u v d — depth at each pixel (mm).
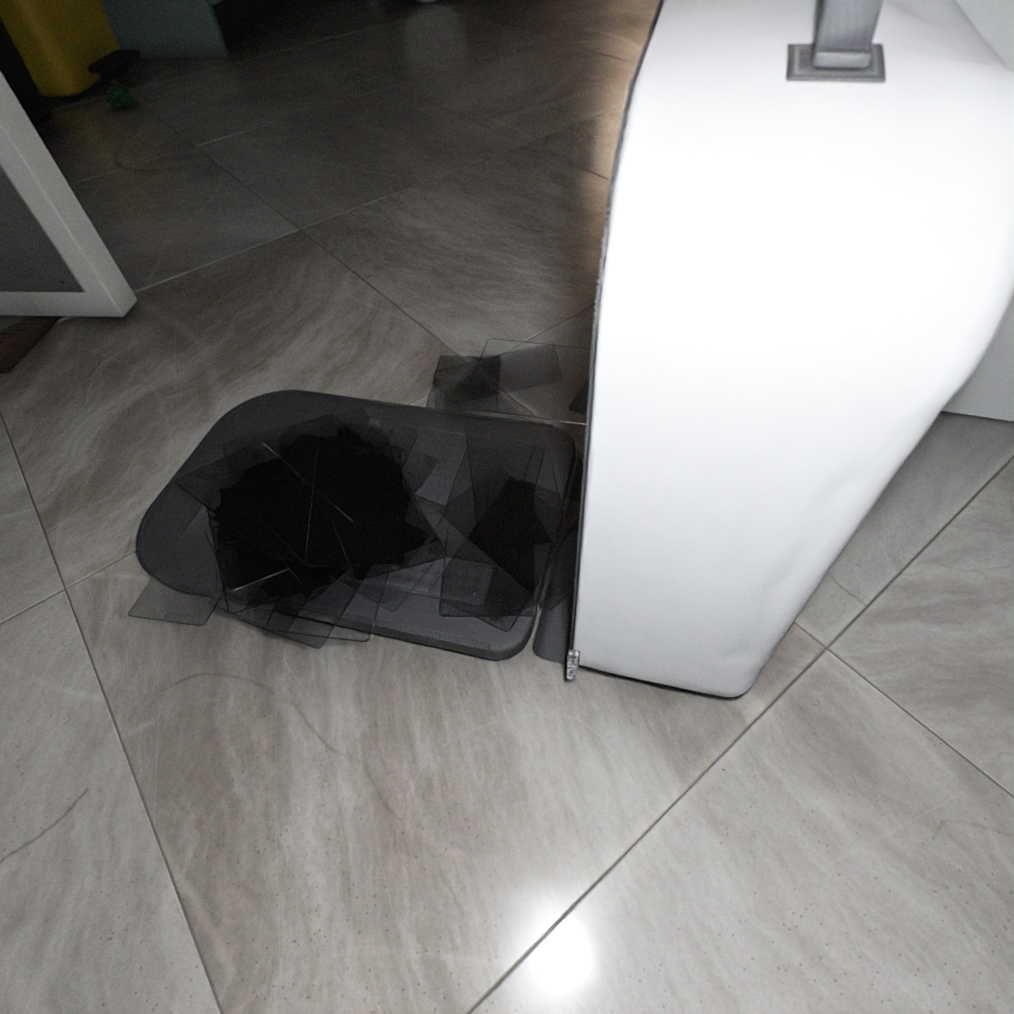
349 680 462
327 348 730
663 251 184
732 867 372
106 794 418
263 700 455
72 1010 345
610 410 222
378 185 1008
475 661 466
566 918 360
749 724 427
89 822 407
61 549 556
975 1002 328
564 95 1232
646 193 182
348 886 376
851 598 484
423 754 424
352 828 397
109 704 459
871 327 178
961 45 189
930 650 454
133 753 435
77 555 550
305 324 764
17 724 453
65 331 781
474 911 365
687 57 192
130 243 923
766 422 208
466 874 377
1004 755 405
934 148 167
